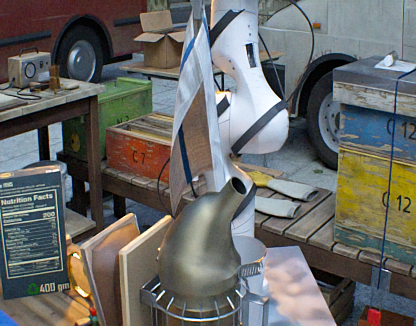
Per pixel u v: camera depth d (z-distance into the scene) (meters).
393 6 3.544
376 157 1.867
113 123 2.962
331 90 4.040
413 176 1.783
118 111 2.981
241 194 0.608
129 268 0.658
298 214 2.281
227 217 0.621
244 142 1.149
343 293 2.295
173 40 3.381
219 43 1.164
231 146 1.172
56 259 0.961
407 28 3.507
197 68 0.656
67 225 2.678
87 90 2.515
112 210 3.539
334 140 4.155
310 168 4.223
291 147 4.715
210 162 0.800
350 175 1.949
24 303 0.932
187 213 0.634
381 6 3.605
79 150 2.916
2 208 0.904
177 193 0.774
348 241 2.001
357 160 1.920
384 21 3.612
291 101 4.247
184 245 0.622
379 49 3.680
